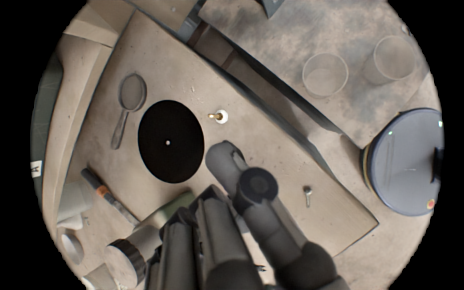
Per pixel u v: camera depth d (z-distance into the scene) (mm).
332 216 278
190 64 332
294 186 294
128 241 228
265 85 1166
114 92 409
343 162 1062
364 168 872
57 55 173
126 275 214
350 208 268
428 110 671
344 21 384
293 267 53
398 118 729
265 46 453
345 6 377
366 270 1069
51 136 190
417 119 696
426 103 859
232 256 51
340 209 273
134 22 368
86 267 599
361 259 1077
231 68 1228
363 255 1070
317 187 282
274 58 450
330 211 279
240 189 67
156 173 388
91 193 493
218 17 485
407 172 734
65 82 167
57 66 154
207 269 50
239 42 475
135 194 423
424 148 696
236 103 311
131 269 207
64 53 165
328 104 421
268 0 374
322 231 286
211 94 324
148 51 362
